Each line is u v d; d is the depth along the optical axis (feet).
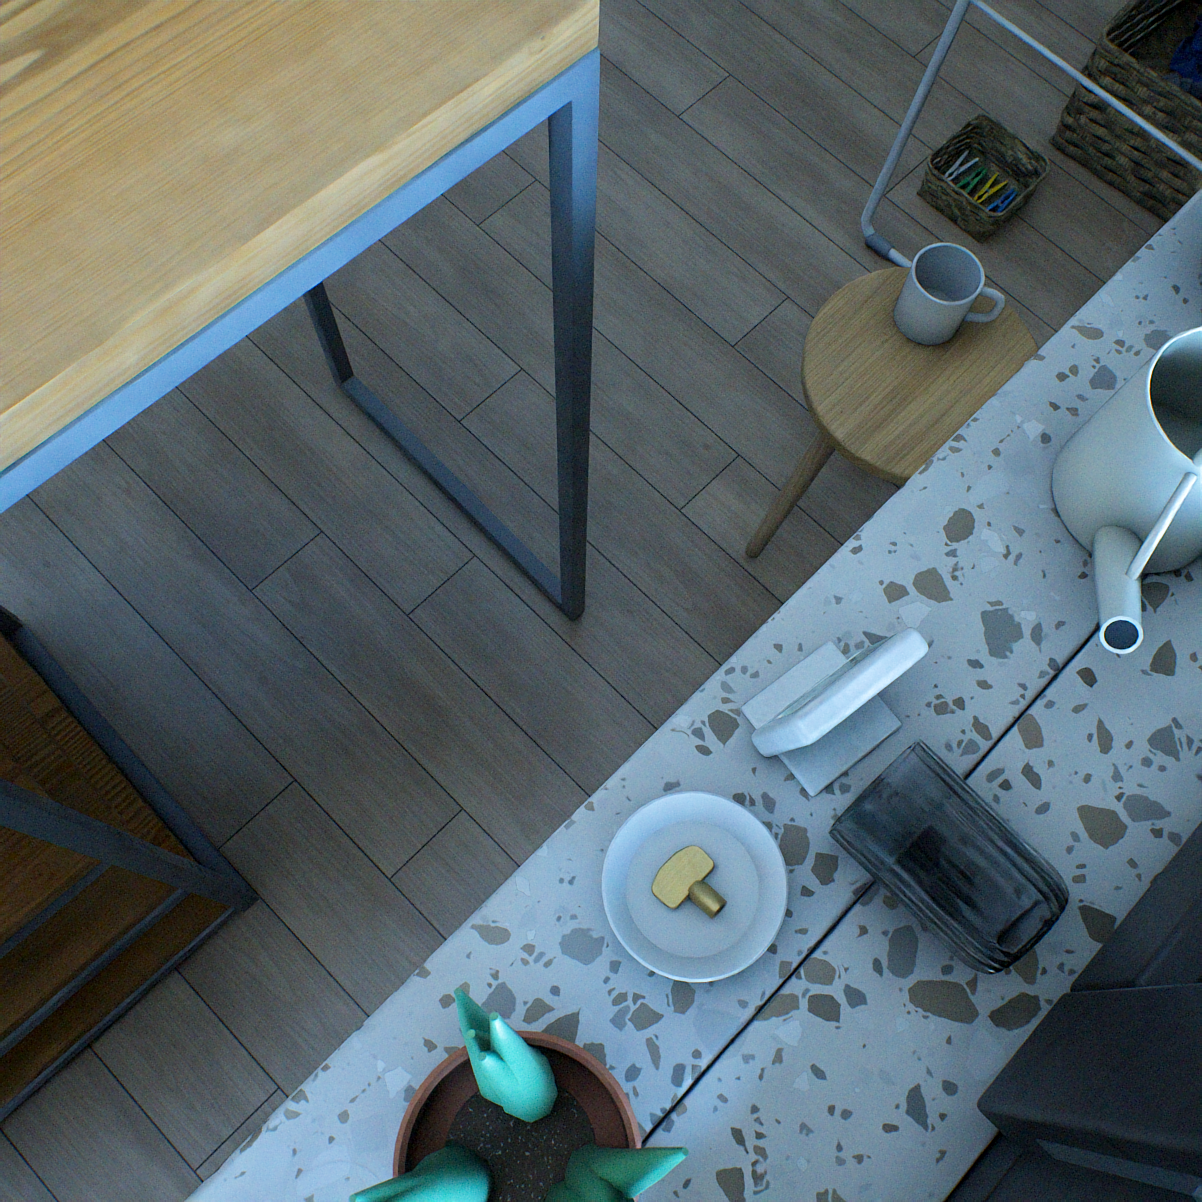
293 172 1.907
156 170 1.896
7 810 2.621
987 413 2.231
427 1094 1.530
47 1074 4.276
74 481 5.205
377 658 4.999
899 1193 1.773
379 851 4.730
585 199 2.531
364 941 4.612
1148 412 1.853
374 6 2.029
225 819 4.744
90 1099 4.378
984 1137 1.805
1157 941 1.646
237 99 1.950
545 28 2.030
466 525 5.223
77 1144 4.326
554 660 5.033
